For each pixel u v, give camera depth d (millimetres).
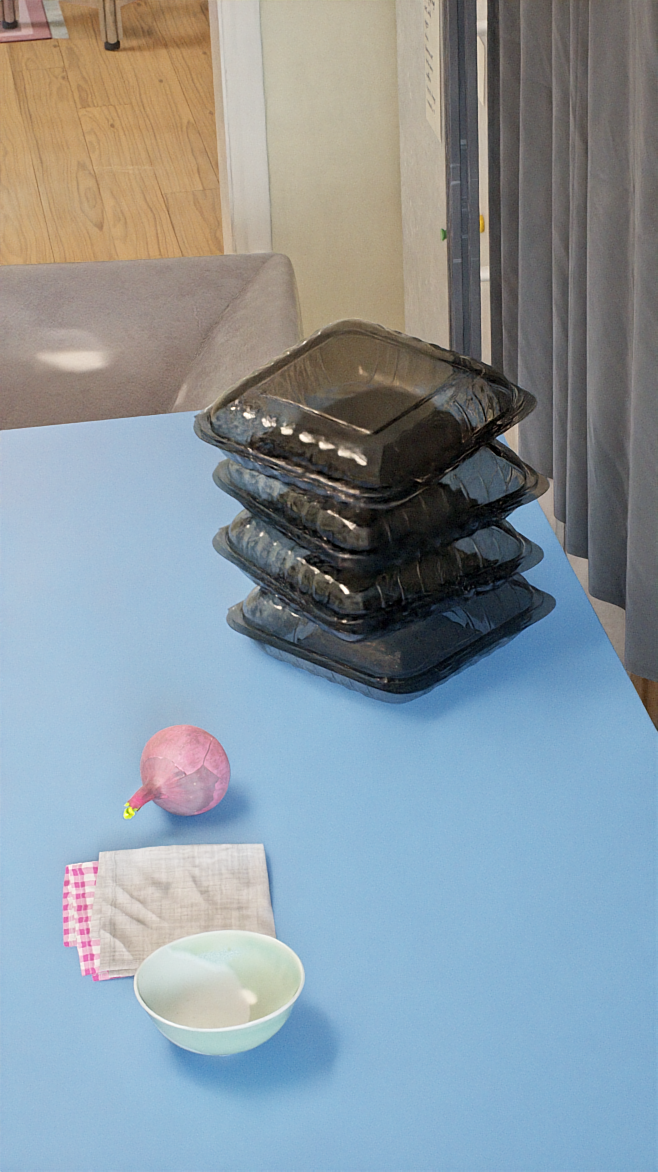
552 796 2274
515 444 3426
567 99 2521
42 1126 1930
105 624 2562
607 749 2334
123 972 2078
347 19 4256
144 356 3709
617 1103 1927
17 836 2254
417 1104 1934
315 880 2180
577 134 2465
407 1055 1982
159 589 2618
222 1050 1954
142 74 6863
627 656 2443
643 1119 1911
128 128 6508
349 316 4477
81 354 3709
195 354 3667
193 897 2151
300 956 2092
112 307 3724
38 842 2245
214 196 6083
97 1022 2031
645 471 2351
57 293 3738
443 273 3773
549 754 2331
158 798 2236
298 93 4296
